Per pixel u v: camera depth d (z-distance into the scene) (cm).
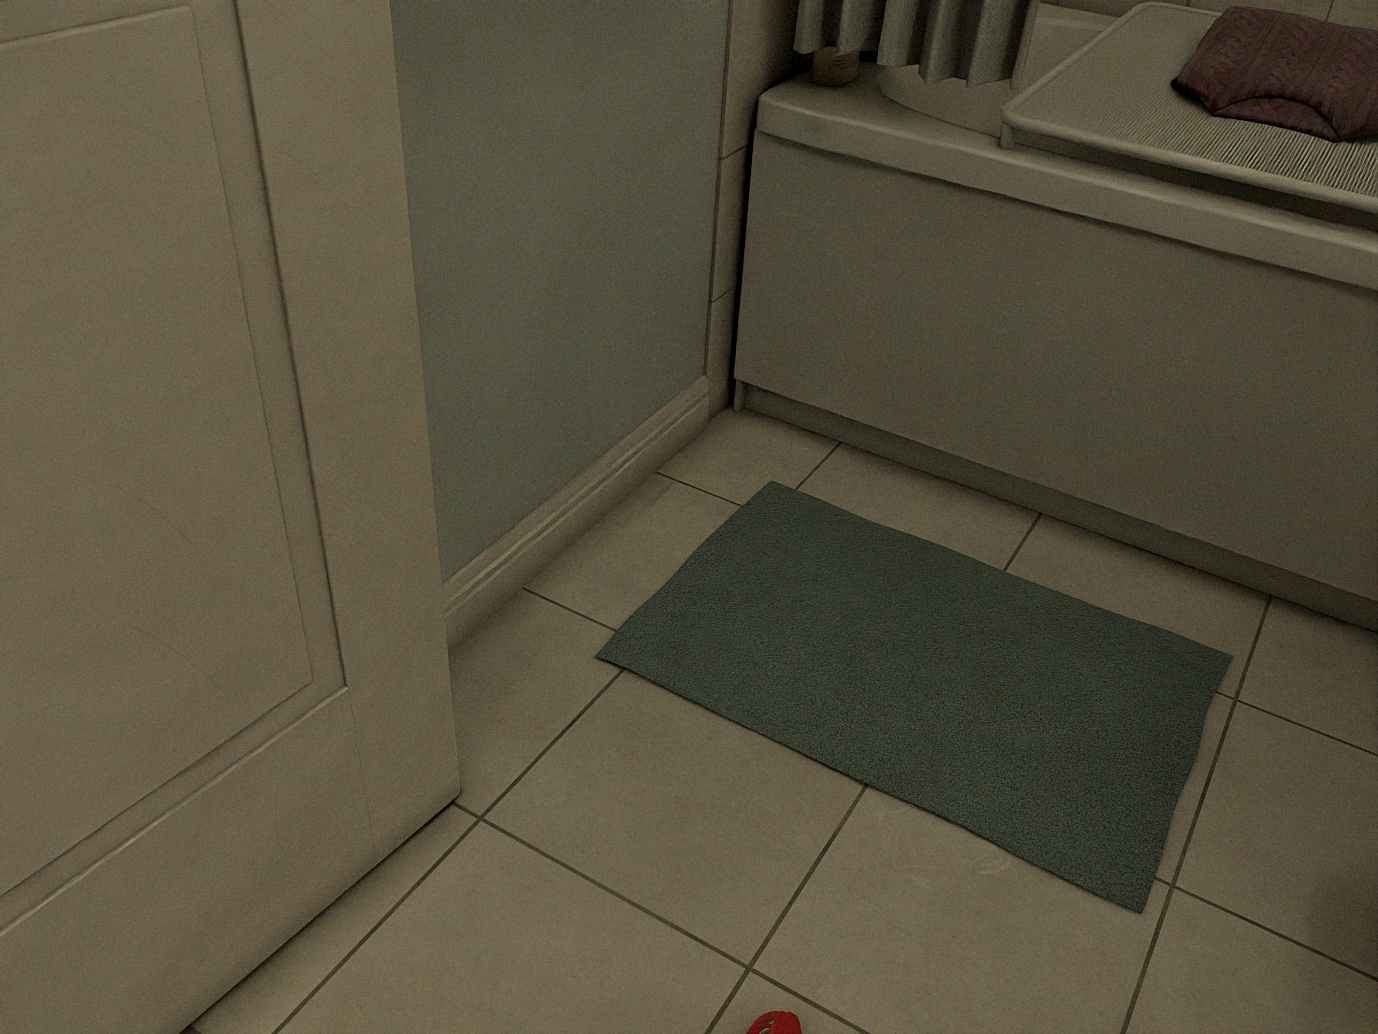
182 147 68.3
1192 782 128.0
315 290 80.0
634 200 140.5
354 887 112.0
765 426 179.2
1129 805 124.4
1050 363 150.6
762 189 159.6
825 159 152.7
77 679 76.7
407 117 103.8
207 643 84.6
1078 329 146.6
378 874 113.3
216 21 67.3
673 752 127.3
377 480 92.2
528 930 109.4
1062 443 155.2
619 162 135.0
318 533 89.8
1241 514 147.5
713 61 145.1
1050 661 141.0
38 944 82.6
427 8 101.3
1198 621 149.0
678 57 138.0
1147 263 138.4
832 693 135.0
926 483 169.6
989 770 127.0
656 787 123.5
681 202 150.3
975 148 142.2
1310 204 186.4
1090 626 146.5
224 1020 101.1
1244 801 126.3
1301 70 149.0
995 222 145.3
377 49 76.5
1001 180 141.2
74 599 74.2
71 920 84.3
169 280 70.9
